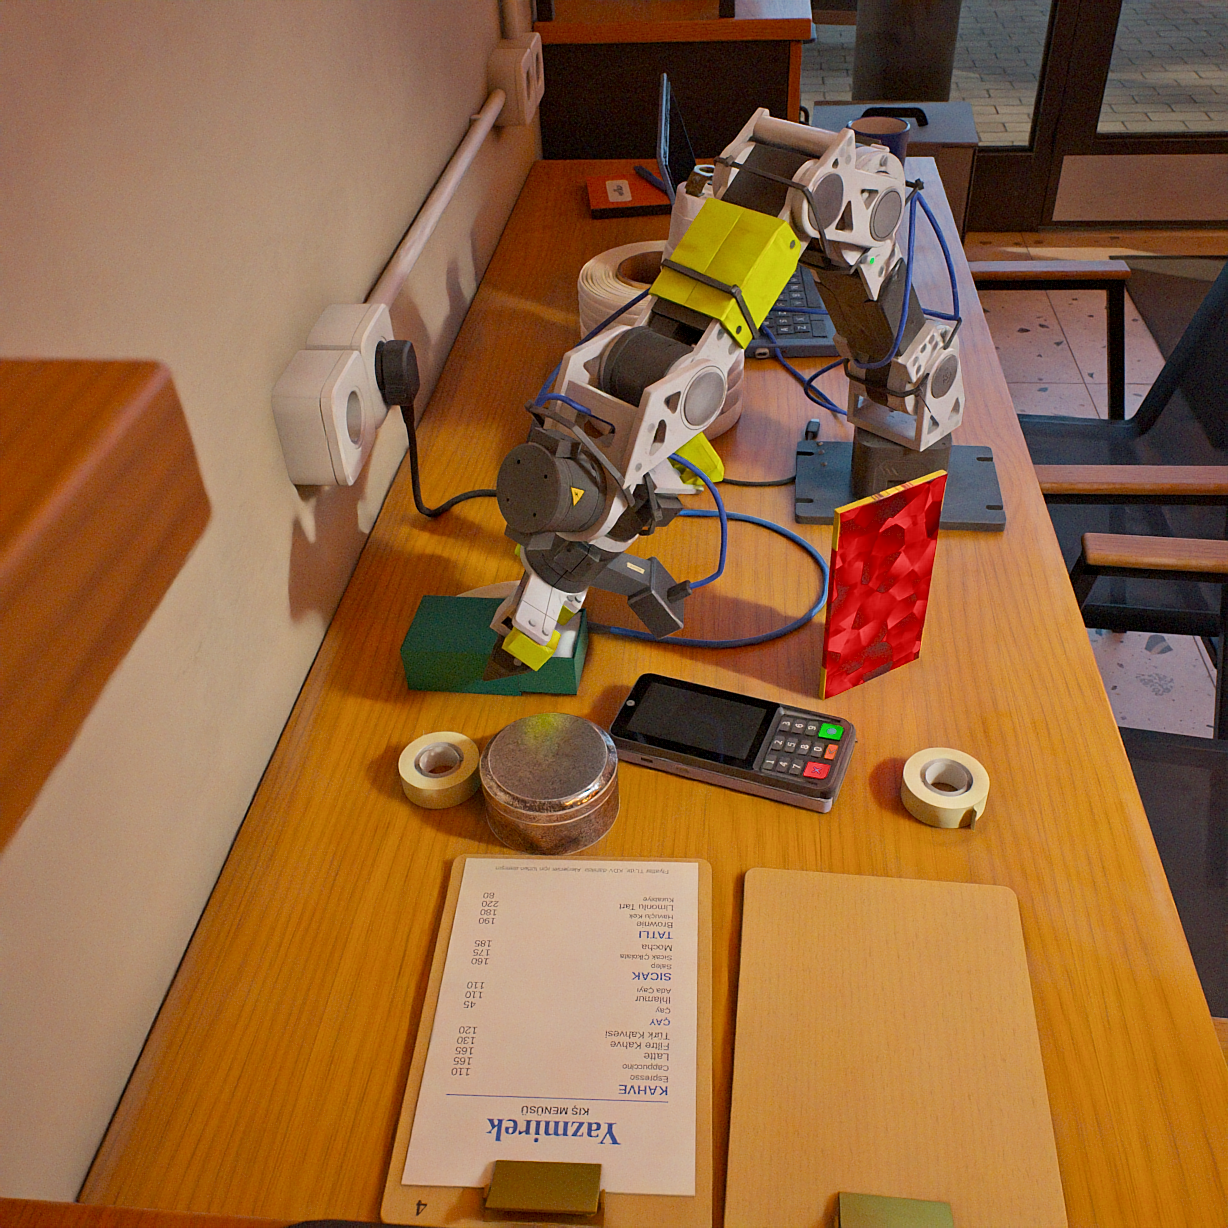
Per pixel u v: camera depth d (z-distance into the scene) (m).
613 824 0.803
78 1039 0.623
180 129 0.707
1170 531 1.590
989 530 1.045
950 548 1.029
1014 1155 0.613
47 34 0.571
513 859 0.773
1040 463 1.707
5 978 0.558
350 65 1.001
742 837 0.790
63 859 0.604
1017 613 0.958
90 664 0.172
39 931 0.585
